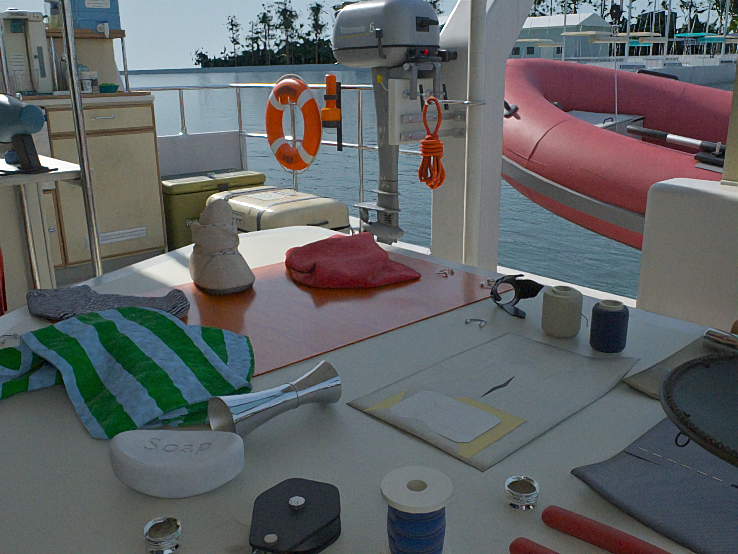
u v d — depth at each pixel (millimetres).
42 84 3428
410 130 2605
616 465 491
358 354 702
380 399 604
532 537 423
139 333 657
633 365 637
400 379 644
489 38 2626
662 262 1238
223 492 473
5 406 600
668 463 492
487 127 2728
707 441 216
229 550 415
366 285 905
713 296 1179
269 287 919
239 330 767
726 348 668
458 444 528
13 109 1585
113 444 472
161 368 601
